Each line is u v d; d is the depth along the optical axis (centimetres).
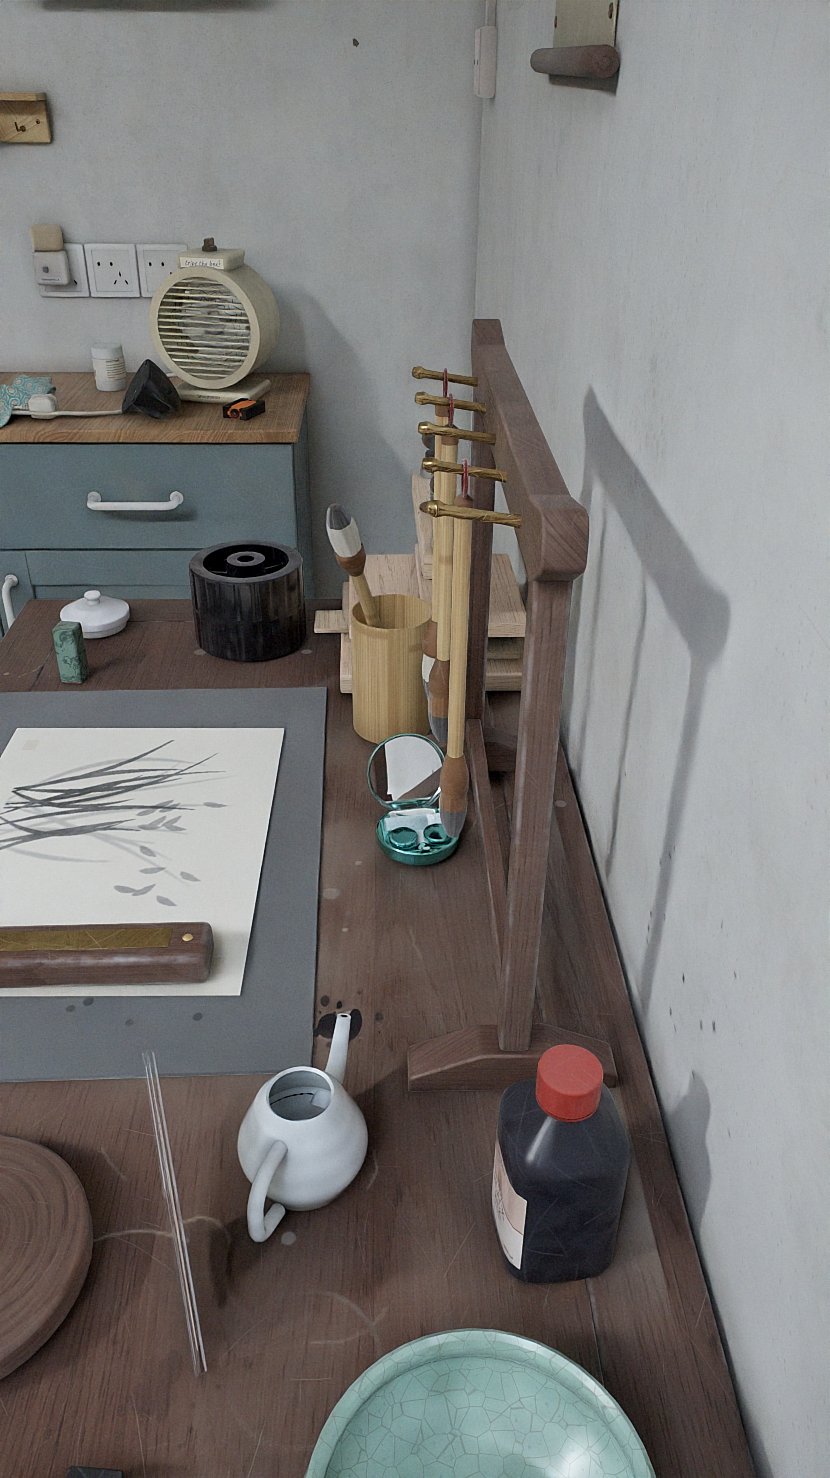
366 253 185.6
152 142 176.0
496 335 75.5
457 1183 59.4
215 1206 58.1
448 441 68.6
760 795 47.6
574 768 94.0
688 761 58.8
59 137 175.2
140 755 94.6
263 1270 55.0
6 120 172.6
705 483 55.4
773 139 45.5
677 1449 48.1
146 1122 62.6
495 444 62.5
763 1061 47.5
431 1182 59.4
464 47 170.3
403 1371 46.0
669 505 62.3
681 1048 60.6
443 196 181.3
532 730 51.9
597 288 82.6
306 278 187.4
